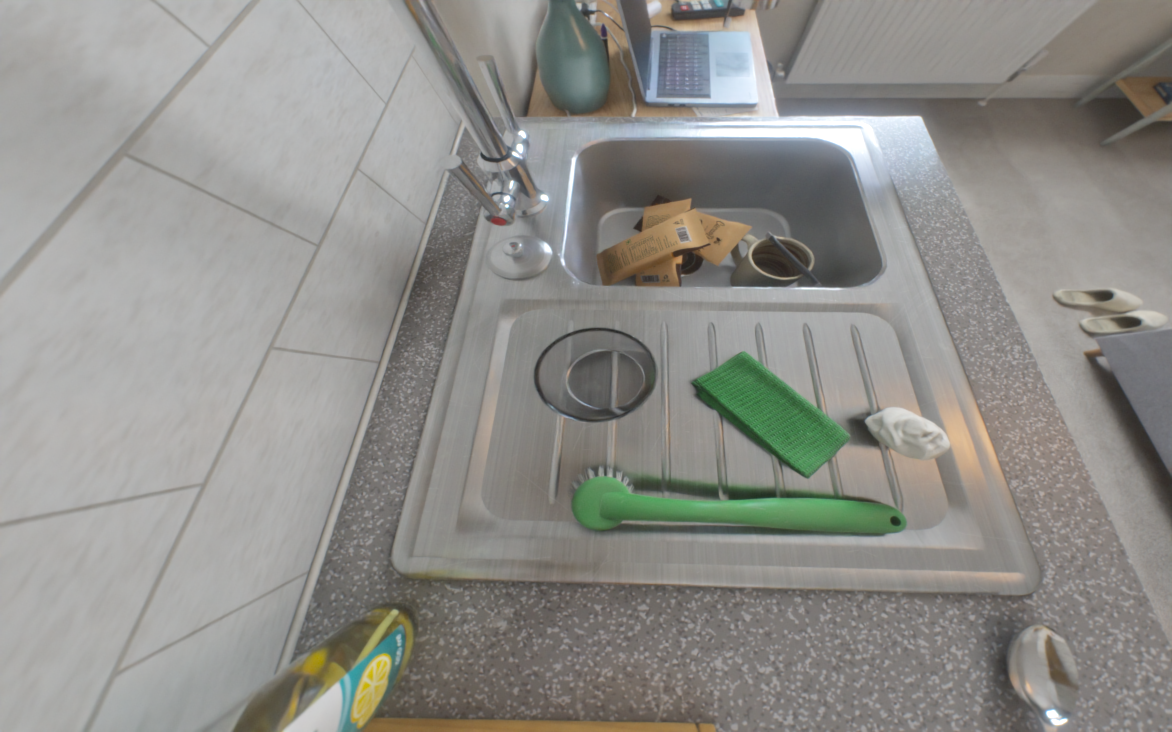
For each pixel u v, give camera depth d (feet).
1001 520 0.826
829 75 5.100
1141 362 3.364
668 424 0.941
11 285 0.413
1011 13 4.251
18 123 0.415
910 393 0.972
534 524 0.849
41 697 0.440
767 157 1.471
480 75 1.656
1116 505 3.283
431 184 1.242
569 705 0.709
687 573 0.788
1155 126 5.378
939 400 0.944
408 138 1.113
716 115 2.134
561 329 1.067
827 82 5.213
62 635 0.455
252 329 0.673
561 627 0.761
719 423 0.938
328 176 0.830
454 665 0.737
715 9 2.527
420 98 1.170
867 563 0.795
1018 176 4.995
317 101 0.798
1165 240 4.507
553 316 1.086
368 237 0.957
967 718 0.693
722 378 0.946
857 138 1.364
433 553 0.815
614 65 2.362
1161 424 3.228
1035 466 0.880
